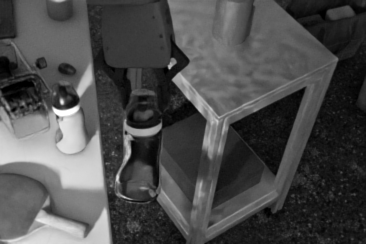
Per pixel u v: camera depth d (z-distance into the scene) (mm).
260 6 1695
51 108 1429
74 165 1332
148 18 850
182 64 888
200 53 1560
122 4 835
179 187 2015
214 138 1491
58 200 1273
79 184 1302
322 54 1591
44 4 1657
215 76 1512
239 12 1499
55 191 1287
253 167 1968
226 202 1996
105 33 877
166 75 900
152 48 869
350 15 2562
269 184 2053
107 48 893
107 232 1235
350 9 2587
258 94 1485
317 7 2617
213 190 1698
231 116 1465
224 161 1975
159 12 847
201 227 1854
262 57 1567
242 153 2000
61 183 1300
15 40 1562
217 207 1981
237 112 1469
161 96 908
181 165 1952
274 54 1578
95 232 1233
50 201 1270
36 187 1272
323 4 2616
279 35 1625
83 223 1209
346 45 2564
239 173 1949
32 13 1631
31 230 1209
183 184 1975
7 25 1574
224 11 1508
